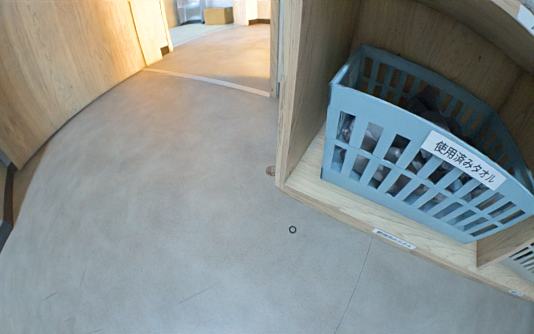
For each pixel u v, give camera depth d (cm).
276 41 46.5
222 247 31.7
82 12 39.3
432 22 22.9
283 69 17.5
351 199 30.2
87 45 51.8
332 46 24.1
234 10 148.2
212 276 28.4
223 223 34.6
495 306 16.9
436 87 32.1
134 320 21.6
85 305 20.6
